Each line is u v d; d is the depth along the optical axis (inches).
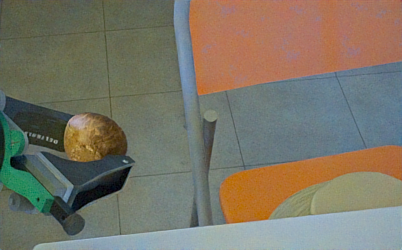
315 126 81.45
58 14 96.72
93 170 21.15
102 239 32.63
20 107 22.94
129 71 88.38
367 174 47.26
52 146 23.78
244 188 51.21
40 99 84.96
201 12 44.50
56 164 20.52
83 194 21.78
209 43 45.04
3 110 22.23
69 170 20.52
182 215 72.70
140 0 98.83
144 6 97.84
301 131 80.91
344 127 81.30
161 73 88.07
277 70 46.64
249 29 45.64
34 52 91.11
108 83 86.86
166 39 92.75
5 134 20.02
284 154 78.47
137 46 91.79
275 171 52.30
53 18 96.10
